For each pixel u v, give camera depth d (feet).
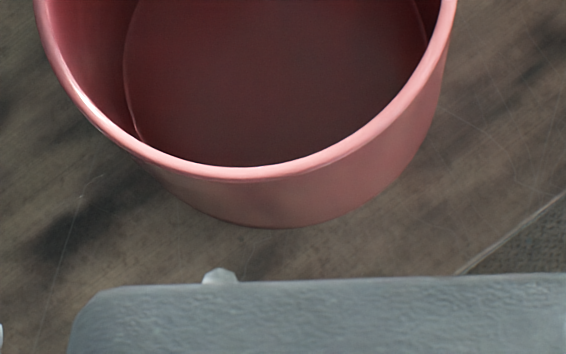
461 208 1.230
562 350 0.267
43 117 1.300
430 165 1.241
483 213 1.227
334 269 1.236
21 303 1.270
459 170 1.237
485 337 0.273
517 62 1.247
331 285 0.296
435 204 1.234
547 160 1.228
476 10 1.261
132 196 1.274
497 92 1.245
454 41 1.259
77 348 0.285
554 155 1.228
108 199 1.276
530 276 0.294
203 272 1.252
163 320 0.287
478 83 1.249
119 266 1.264
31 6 1.321
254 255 1.248
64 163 1.289
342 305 0.288
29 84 1.307
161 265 1.258
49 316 1.264
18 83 1.309
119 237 1.268
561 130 1.231
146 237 1.265
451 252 1.225
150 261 1.260
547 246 3.558
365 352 0.272
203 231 1.259
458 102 1.248
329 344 0.275
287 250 1.245
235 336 0.280
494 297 0.286
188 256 1.256
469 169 1.236
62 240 1.275
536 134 1.233
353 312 0.285
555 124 1.232
